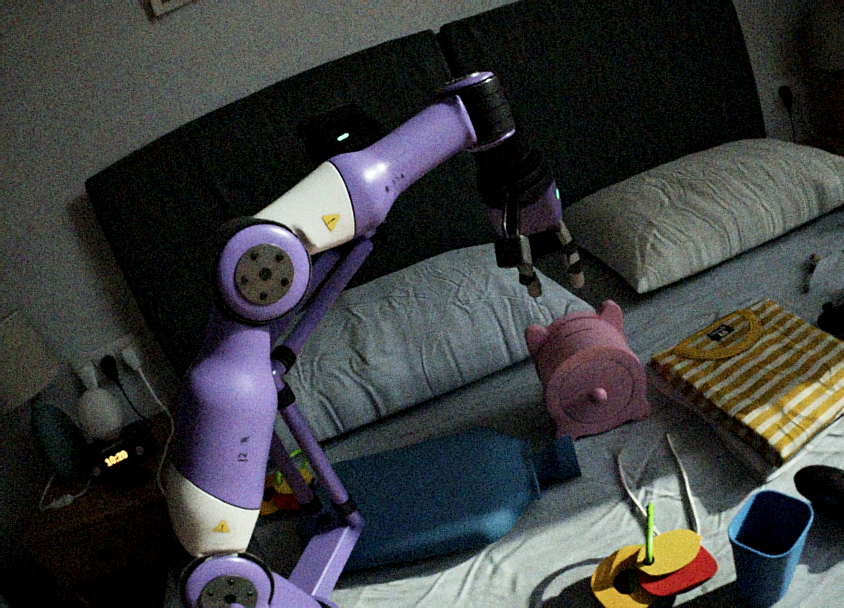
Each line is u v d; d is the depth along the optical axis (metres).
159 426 1.249
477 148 0.419
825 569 0.390
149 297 1.181
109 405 1.090
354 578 0.618
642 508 0.561
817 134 1.524
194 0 1.059
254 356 0.357
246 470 0.356
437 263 1.089
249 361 0.355
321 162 0.579
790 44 1.403
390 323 0.914
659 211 0.989
